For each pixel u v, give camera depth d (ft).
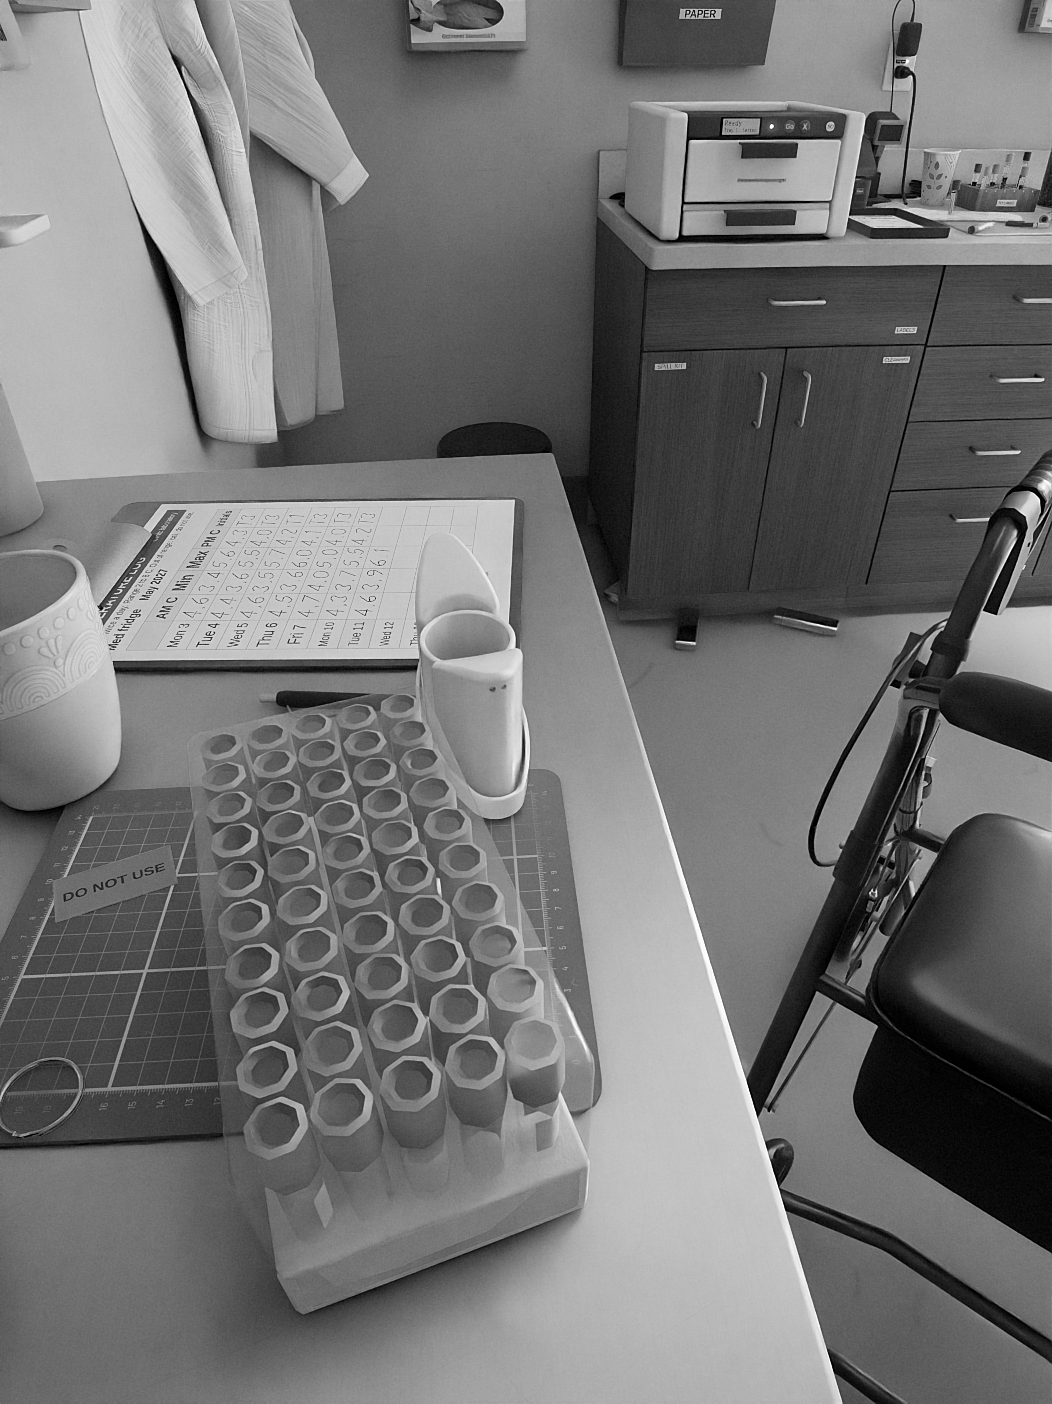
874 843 2.399
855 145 4.985
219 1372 0.784
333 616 1.794
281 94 5.254
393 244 6.828
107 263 3.888
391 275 6.968
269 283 5.970
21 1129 0.956
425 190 6.615
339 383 6.818
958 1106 2.489
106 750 1.367
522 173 6.606
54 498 2.303
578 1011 1.072
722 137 4.913
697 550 6.569
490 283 7.079
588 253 7.008
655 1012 1.080
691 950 1.152
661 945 1.159
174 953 1.144
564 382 7.643
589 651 1.703
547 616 1.805
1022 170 6.090
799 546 6.631
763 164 4.996
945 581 7.288
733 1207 0.897
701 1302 0.827
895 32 6.221
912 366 5.838
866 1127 2.845
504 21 5.775
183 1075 1.008
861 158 5.924
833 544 6.649
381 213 6.683
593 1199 0.905
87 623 1.264
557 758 1.457
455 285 7.063
